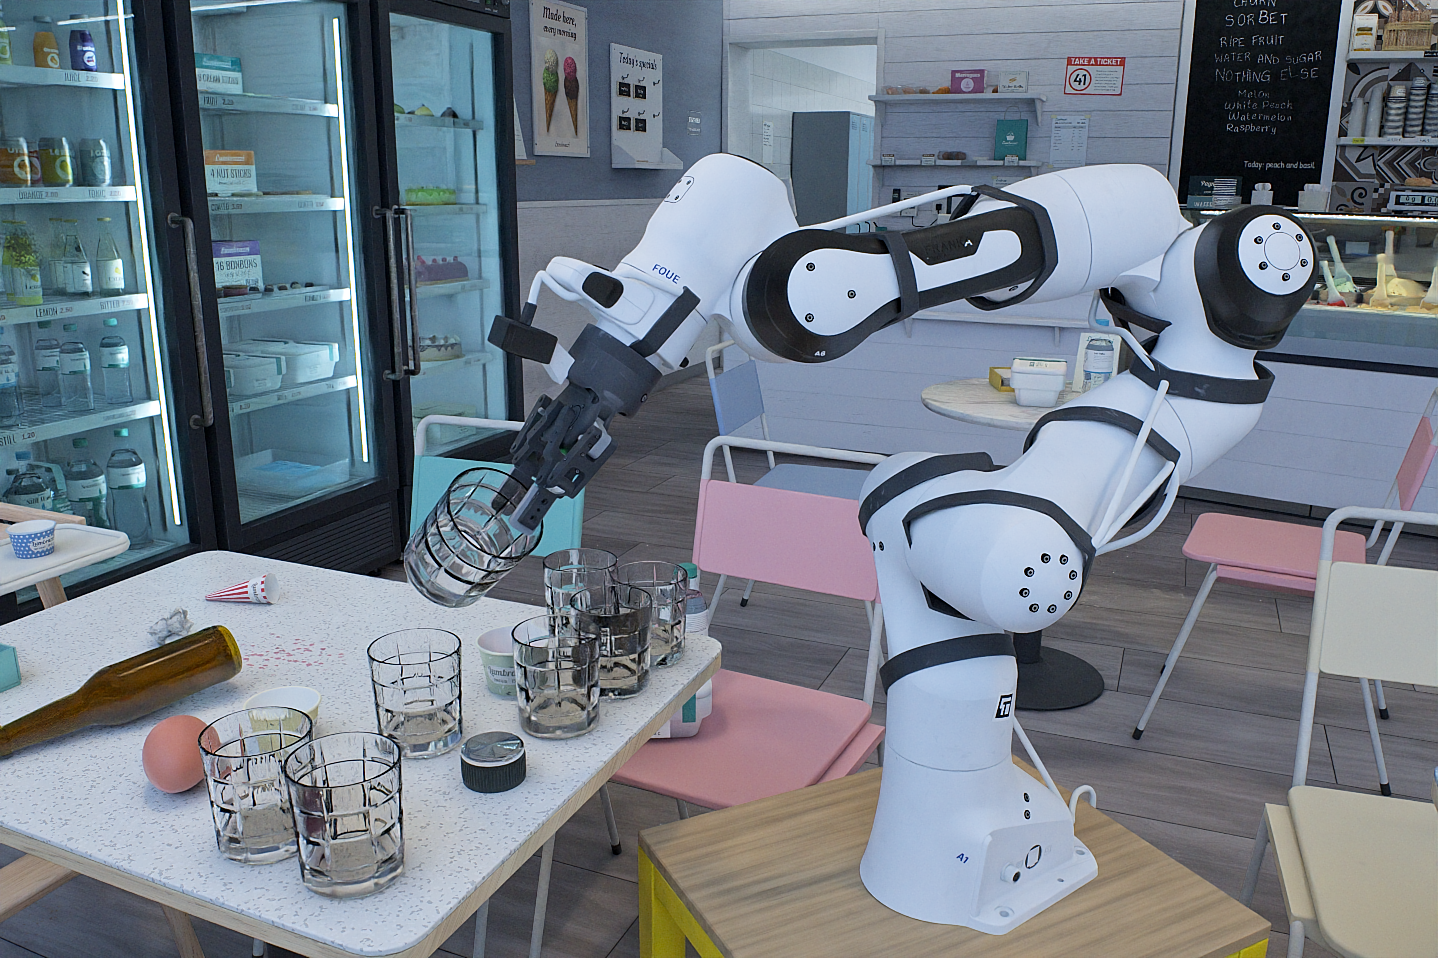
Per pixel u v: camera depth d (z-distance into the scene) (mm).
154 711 1078
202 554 1538
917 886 962
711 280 896
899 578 952
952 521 861
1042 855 998
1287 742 2569
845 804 1144
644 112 6328
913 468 930
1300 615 3343
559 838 2184
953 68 6737
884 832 988
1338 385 4106
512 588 3534
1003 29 6571
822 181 8663
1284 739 2583
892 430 4999
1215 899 986
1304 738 1501
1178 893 996
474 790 944
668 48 6550
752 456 5265
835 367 5032
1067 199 928
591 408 884
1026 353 4687
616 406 890
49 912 1923
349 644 1244
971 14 6620
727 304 916
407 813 910
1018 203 896
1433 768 2444
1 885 1485
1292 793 1471
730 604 3415
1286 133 6257
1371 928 1194
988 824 944
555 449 885
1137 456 869
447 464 2007
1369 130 5925
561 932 1905
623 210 6250
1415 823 1395
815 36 7001
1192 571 3729
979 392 2792
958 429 4880
